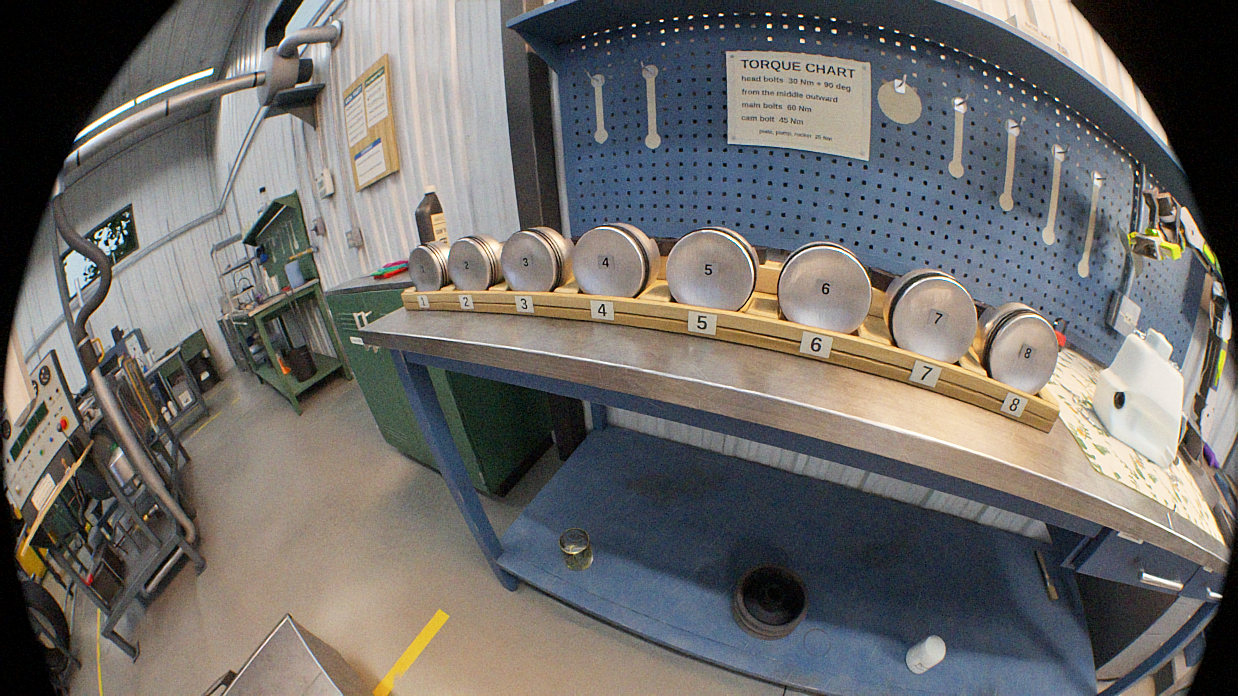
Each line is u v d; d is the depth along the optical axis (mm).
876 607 741
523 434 1425
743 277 317
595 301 392
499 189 1033
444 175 1080
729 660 703
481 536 872
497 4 561
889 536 908
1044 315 461
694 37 509
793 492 1093
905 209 590
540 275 421
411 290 541
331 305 1126
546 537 1012
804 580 842
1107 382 185
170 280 2147
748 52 490
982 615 624
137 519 600
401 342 465
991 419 232
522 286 443
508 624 984
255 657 524
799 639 717
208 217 2393
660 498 1114
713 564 913
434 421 659
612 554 959
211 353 2939
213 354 3269
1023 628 534
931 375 262
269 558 1095
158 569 716
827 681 622
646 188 820
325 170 1232
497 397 1231
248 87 557
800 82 491
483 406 1176
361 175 1187
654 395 321
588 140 789
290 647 638
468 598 1051
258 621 848
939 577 760
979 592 681
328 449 1727
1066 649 399
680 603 831
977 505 873
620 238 347
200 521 1206
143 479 705
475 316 471
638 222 890
